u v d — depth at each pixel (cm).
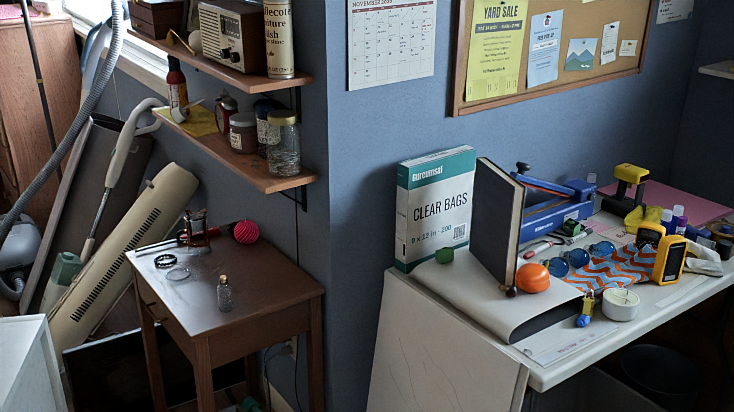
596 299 178.6
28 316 168.5
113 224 280.2
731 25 245.4
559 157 230.8
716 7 248.2
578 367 158.4
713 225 210.5
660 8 234.3
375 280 198.5
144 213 243.9
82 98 295.5
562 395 223.2
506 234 169.8
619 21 221.6
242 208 228.4
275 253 206.7
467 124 198.3
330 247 183.5
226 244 211.9
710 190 266.8
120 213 281.3
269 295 185.2
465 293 173.5
